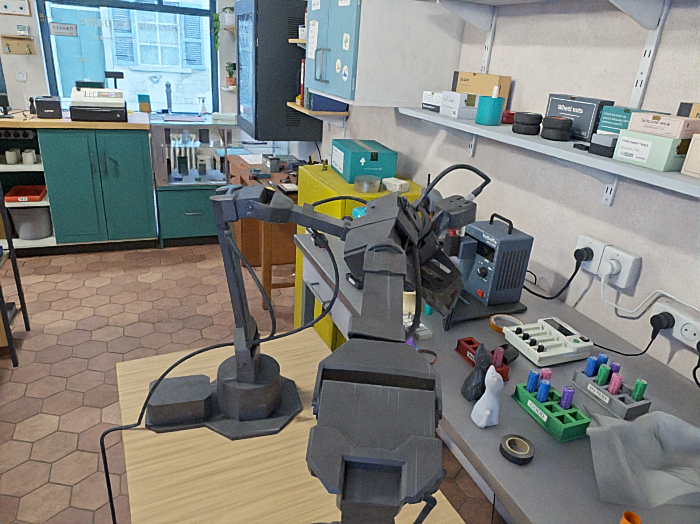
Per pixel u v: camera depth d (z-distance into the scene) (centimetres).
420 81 176.3
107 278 327.6
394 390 38.6
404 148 221.7
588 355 113.3
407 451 35.3
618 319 126.8
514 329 118.1
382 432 36.6
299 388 107.4
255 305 308.1
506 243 125.8
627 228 122.2
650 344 112.1
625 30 118.2
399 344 42.9
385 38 165.6
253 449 90.2
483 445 85.8
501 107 138.0
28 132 351.6
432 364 107.5
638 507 75.9
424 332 116.7
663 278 114.7
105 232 355.9
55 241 351.1
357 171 200.1
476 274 134.5
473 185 177.7
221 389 95.2
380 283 50.2
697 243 107.0
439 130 194.8
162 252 374.0
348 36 165.7
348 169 200.4
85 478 179.8
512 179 158.7
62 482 177.1
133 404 99.0
